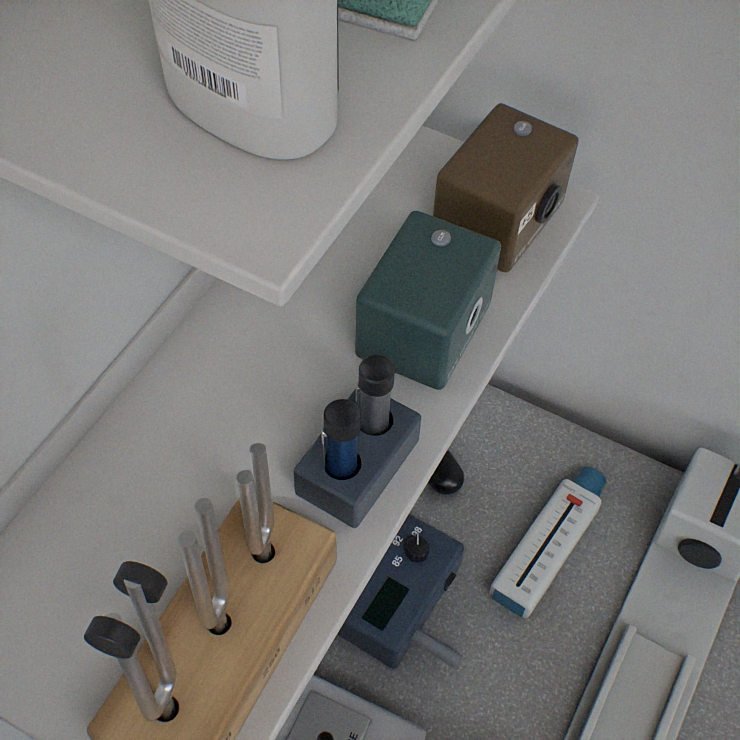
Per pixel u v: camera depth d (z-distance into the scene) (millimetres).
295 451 734
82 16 487
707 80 795
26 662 654
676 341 1012
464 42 482
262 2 378
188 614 627
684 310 977
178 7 401
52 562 689
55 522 704
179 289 772
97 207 428
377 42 482
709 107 811
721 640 1027
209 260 415
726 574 1042
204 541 549
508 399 1169
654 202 902
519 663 1011
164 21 415
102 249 666
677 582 1046
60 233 620
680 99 817
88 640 476
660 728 950
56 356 672
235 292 809
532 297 810
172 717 600
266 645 617
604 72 832
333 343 784
